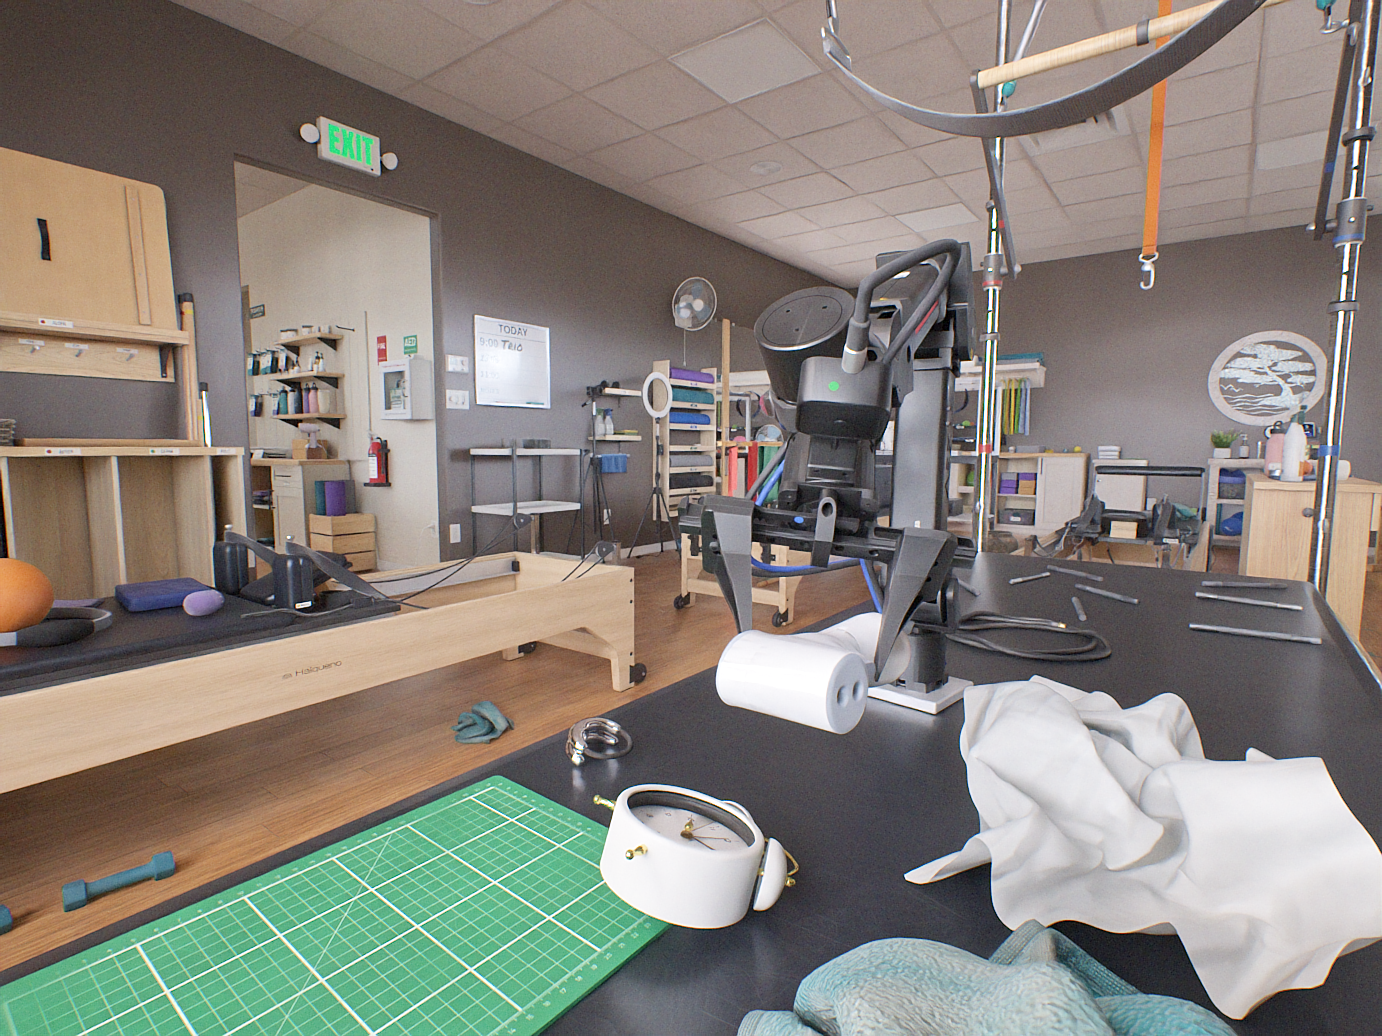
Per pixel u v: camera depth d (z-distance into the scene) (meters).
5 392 2.778
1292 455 2.413
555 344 5.031
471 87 3.876
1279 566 2.432
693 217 6.059
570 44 3.456
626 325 5.609
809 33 3.355
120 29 2.991
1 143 2.726
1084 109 0.670
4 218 2.675
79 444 2.664
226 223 3.349
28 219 2.729
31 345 2.818
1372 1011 0.330
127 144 3.034
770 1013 0.298
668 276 5.988
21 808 1.759
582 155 4.766
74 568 2.961
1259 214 5.912
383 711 2.410
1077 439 7.336
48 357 2.861
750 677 0.321
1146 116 4.176
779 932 0.382
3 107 2.725
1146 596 1.252
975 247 6.928
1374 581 4.869
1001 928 0.386
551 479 5.079
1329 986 0.345
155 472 3.166
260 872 0.433
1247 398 6.477
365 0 3.120
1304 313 6.197
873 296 0.565
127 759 2.034
